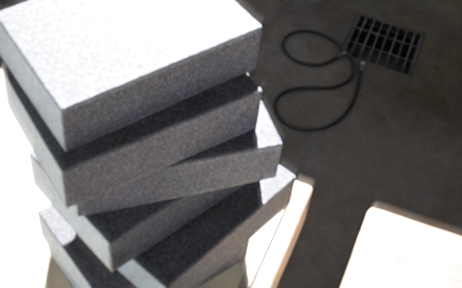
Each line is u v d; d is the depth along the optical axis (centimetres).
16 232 45.4
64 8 33.8
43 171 36.8
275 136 36.9
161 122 33.1
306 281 146.3
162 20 34.0
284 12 207.1
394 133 179.3
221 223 38.9
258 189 40.9
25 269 43.5
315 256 151.0
